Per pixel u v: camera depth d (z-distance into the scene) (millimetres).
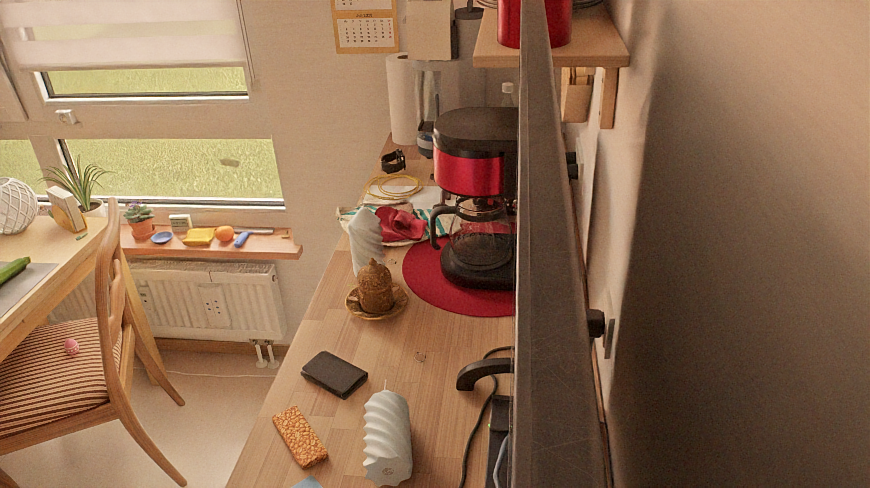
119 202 2502
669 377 601
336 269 1374
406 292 1258
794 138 341
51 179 2306
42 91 2243
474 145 1109
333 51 1926
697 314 516
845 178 286
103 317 1648
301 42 1923
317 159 2130
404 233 1453
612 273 968
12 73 2225
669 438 592
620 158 922
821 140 310
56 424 1779
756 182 396
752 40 406
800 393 325
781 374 350
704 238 503
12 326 1709
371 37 1885
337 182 2168
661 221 654
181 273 2339
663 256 641
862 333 268
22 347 1958
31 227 2121
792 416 334
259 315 2410
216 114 2196
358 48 1908
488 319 1206
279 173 2321
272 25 1905
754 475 383
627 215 853
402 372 1093
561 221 223
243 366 2583
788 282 345
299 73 1977
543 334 172
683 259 564
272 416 1001
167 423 2332
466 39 1662
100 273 1612
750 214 405
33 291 1792
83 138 2342
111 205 1848
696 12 538
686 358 544
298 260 2365
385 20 1854
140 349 2215
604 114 987
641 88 776
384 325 1204
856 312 274
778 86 364
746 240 411
